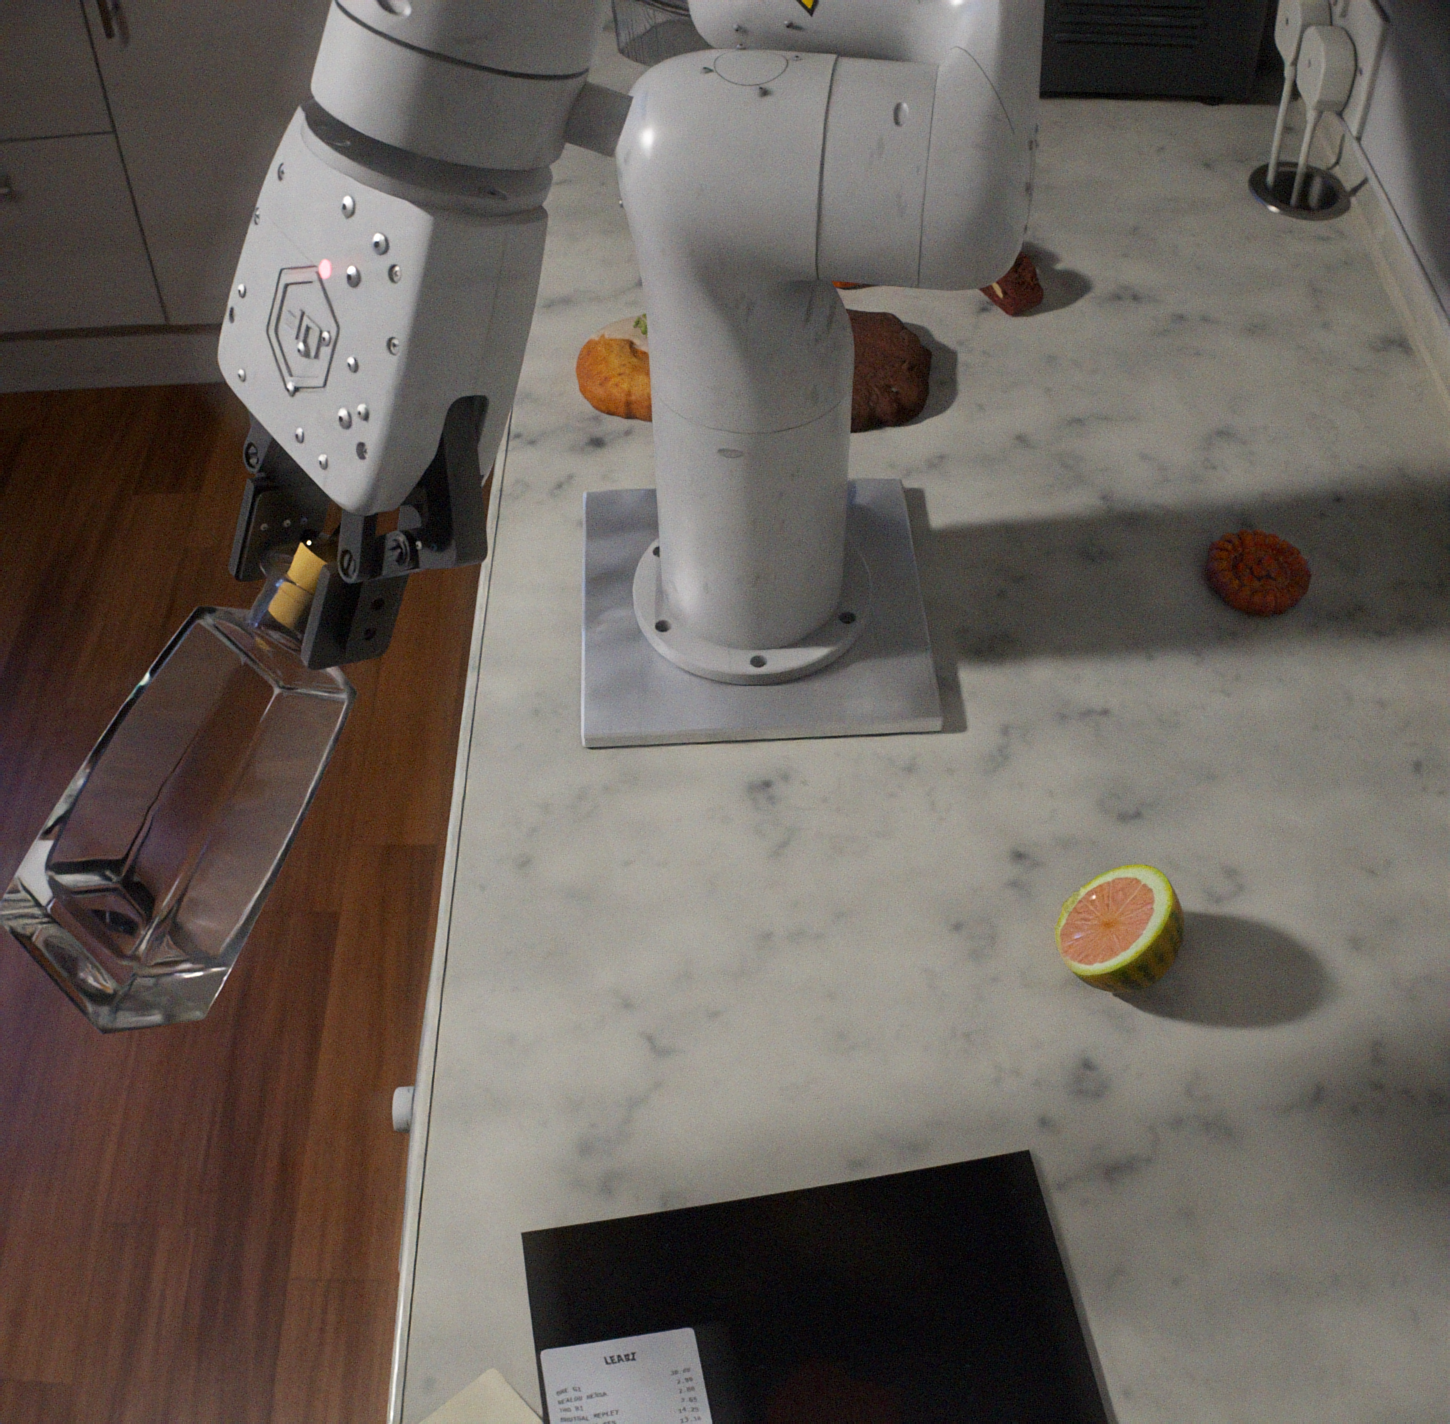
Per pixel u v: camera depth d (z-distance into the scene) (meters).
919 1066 0.743
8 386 2.469
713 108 0.665
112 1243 1.609
